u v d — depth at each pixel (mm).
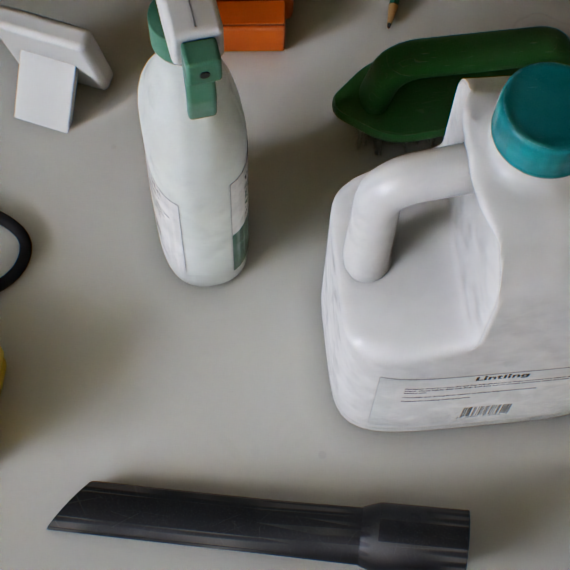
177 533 698
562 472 733
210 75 532
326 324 734
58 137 820
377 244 602
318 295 777
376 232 590
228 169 649
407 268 637
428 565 676
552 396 697
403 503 723
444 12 868
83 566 704
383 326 630
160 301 773
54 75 802
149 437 737
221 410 744
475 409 704
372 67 773
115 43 852
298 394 750
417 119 789
